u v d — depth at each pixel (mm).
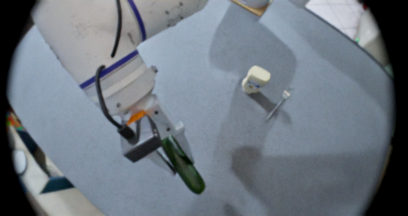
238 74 719
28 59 715
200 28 775
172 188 595
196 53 740
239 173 615
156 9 221
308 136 658
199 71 717
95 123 646
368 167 628
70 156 609
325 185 609
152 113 264
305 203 590
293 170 622
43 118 643
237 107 681
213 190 597
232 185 604
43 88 678
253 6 798
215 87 701
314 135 660
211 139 644
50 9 158
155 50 738
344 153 643
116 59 206
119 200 577
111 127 645
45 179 678
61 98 668
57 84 684
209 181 605
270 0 826
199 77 710
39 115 646
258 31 782
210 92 694
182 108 673
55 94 672
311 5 1848
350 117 685
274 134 657
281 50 759
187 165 345
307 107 690
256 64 735
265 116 674
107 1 186
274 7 828
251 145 643
